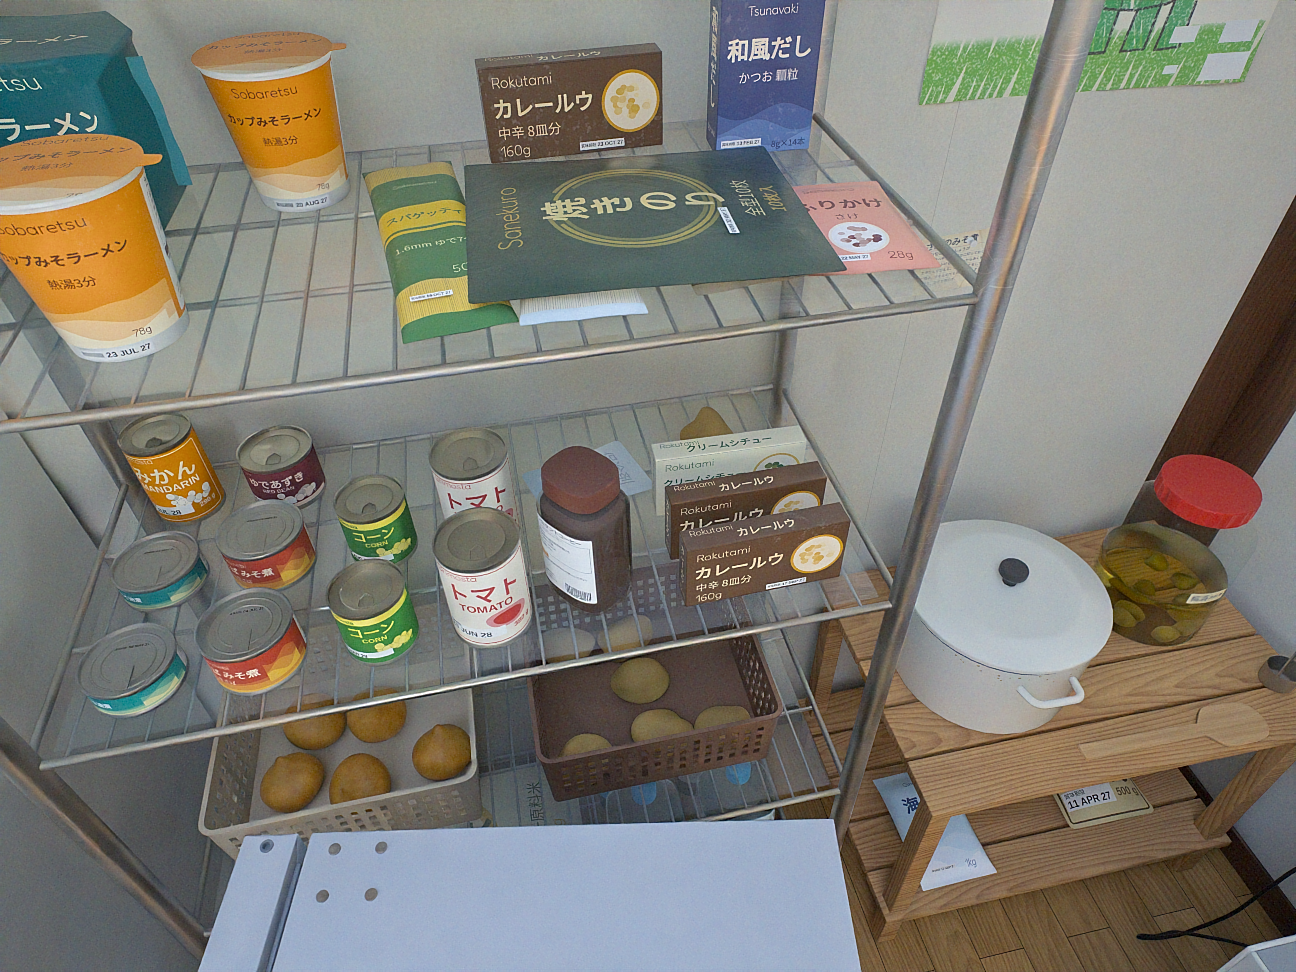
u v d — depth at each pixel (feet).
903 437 4.010
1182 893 4.742
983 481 4.349
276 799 3.305
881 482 4.189
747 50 2.298
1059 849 4.524
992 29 2.816
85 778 3.031
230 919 2.017
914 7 2.719
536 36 2.540
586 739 3.459
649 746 3.253
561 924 1.993
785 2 2.235
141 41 2.348
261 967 1.960
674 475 2.824
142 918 3.272
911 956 4.519
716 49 2.318
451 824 3.367
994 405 3.997
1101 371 3.997
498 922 1.999
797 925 1.984
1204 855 4.890
